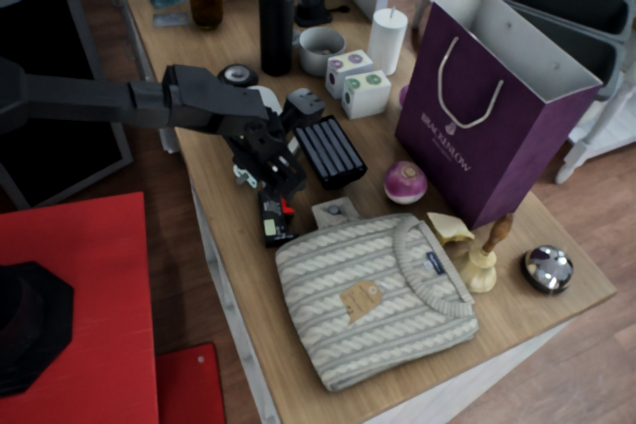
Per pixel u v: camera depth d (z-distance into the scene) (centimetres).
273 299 75.3
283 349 70.6
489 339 73.8
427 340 68.2
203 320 168.4
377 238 77.5
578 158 202.9
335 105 103.7
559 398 160.7
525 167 75.8
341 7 126.2
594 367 168.1
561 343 172.6
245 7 124.1
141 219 82.7
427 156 90.7
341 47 110.2
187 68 53.2
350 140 97.6
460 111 78.0
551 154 76.3
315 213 82.3
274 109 101.2
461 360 71.5
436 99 82.8
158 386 152.9
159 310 169.5
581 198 215.1
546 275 77.3
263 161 66.0
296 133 89.6
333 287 71.4
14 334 63.6
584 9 157.3
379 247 76.4
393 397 67.6
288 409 65.7
